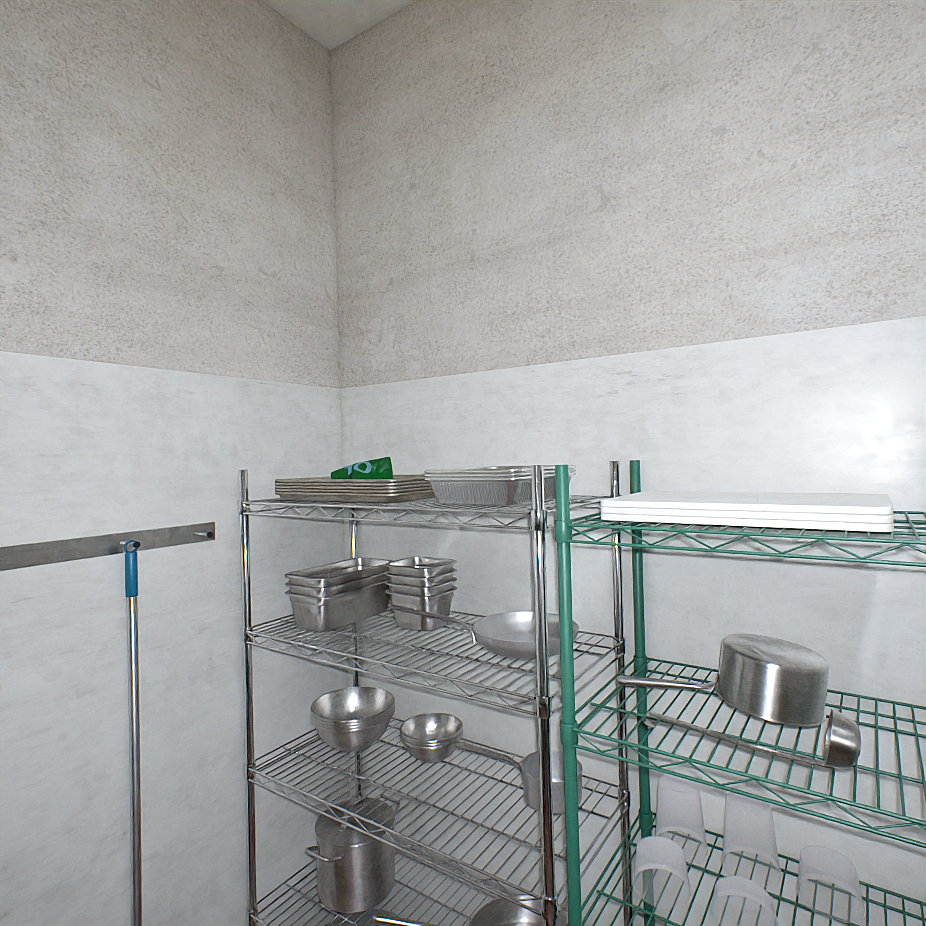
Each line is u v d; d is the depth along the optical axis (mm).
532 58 1645
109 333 1462
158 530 1544
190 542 1615
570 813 1118
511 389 1695
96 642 1422
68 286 1391
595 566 1561
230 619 1713
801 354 1289
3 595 1275
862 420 1230
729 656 1163
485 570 1755
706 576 1406
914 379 1182
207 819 1647
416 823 1921
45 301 1352
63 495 1370
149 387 1535
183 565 1600
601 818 1565
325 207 2052
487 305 1740
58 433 1364
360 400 2031
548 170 1622
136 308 1516
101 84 1464
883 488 1213
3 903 1272
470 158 1765
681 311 1431
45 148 1362
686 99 1418
